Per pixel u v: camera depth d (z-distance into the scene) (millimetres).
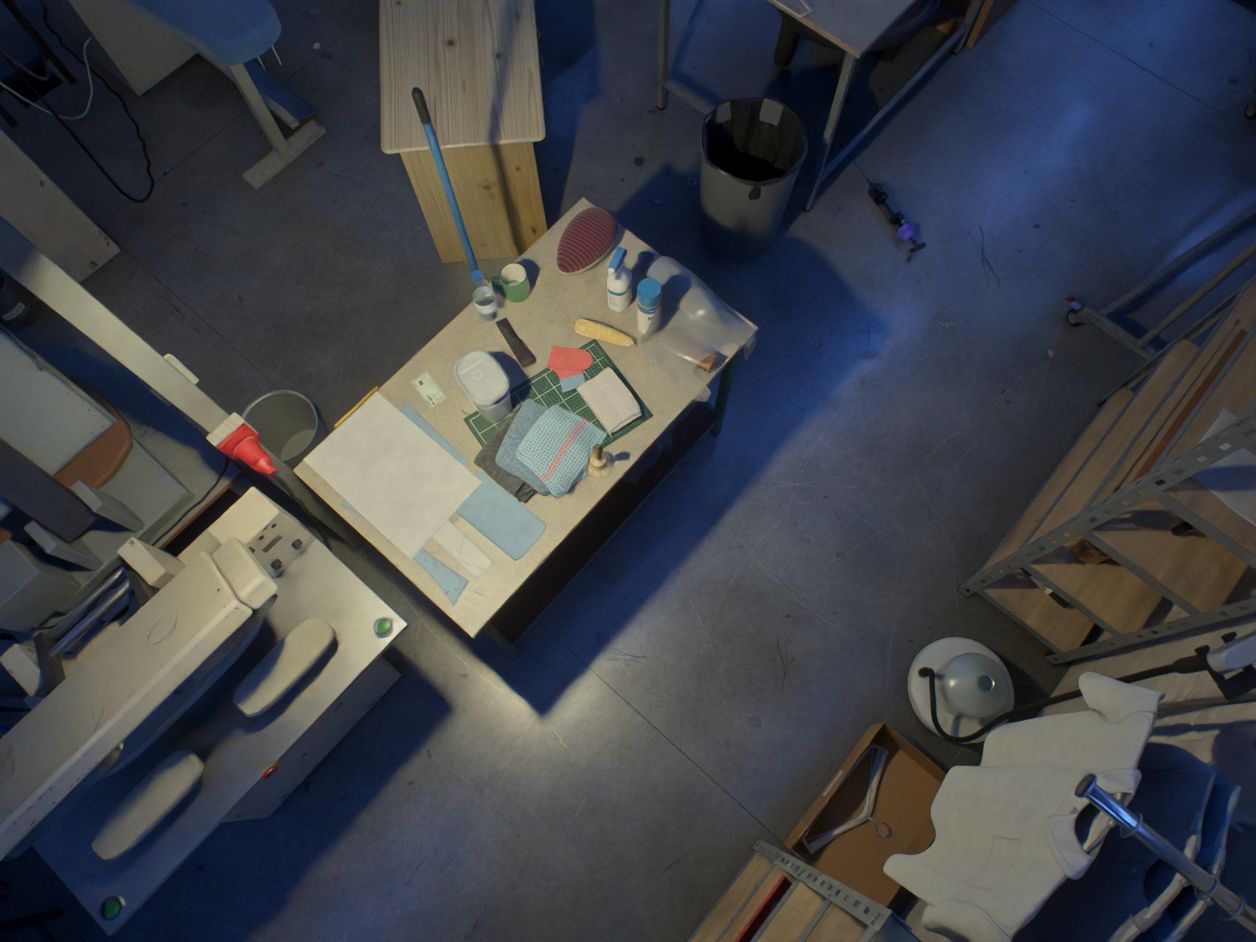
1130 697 1580
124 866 2070
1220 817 1435
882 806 2880
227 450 2088
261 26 2864
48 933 2647
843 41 2826
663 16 3374
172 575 2137
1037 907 1377
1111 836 1607
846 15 2863
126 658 1878
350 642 2247
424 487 2393
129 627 1958
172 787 2040
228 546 1994
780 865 2266
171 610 1923
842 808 2877
